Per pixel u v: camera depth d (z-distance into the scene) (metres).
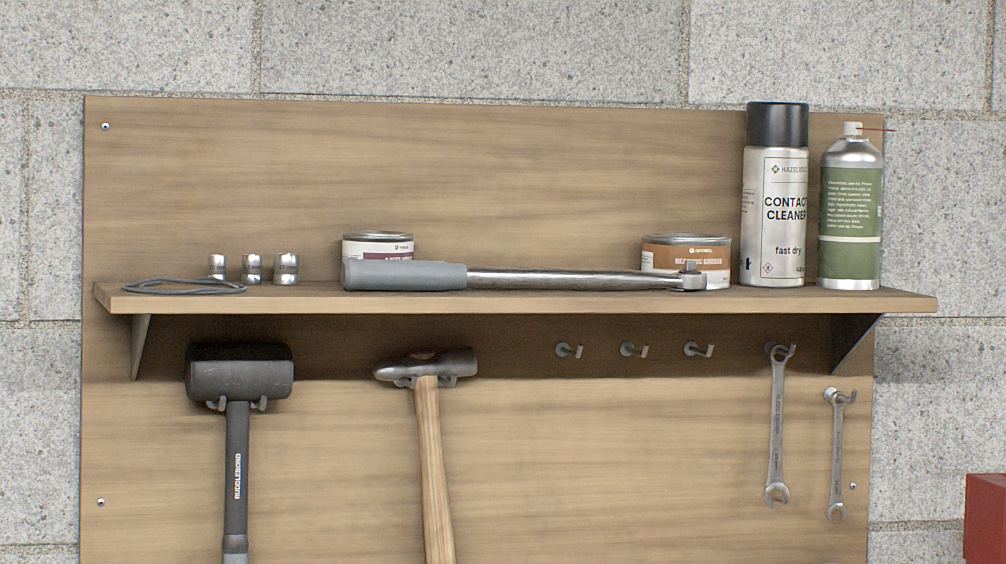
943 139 2.541
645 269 2.389
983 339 2.576
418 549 2.408
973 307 2.569
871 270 2.419
